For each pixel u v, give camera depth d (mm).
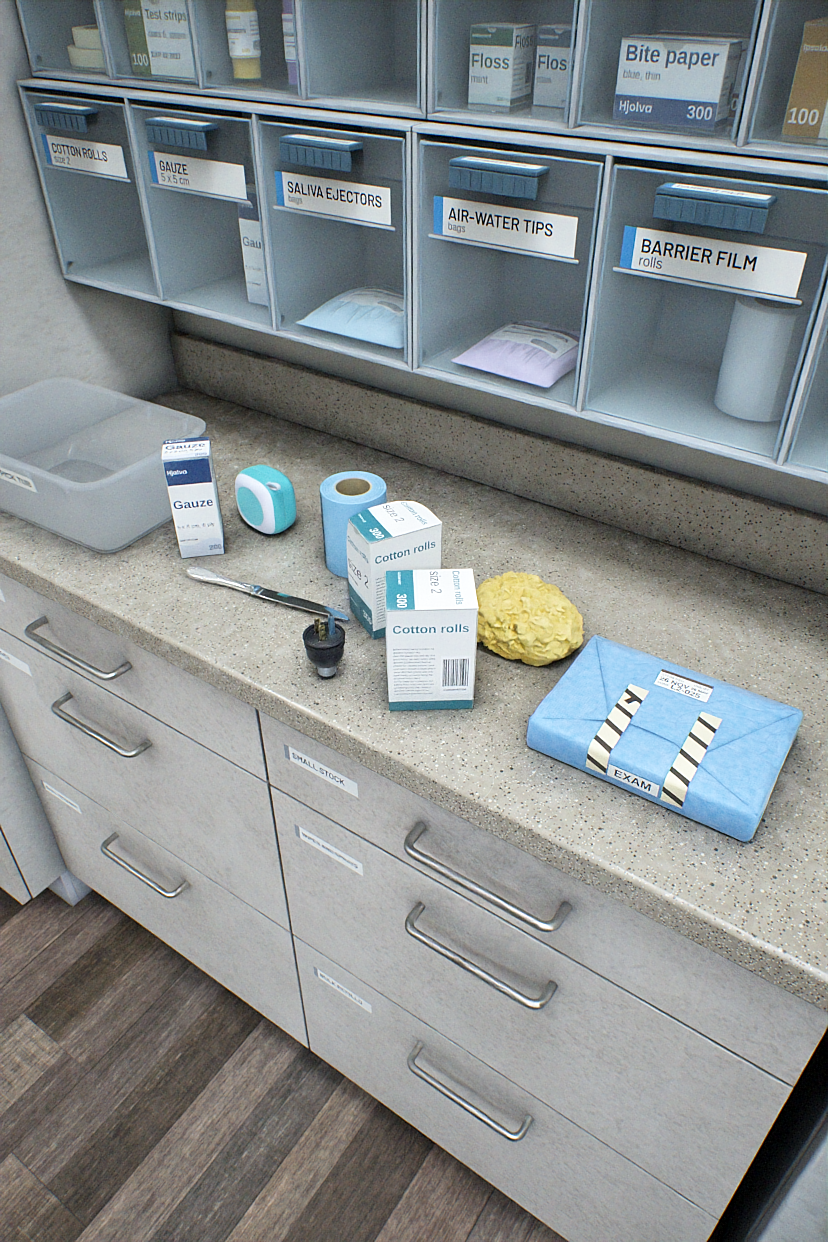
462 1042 1074
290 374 1320
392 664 826
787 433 767
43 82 1079
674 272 753
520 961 901
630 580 1035
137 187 1068
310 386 1309
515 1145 1139
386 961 1081
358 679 900
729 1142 849
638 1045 854
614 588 1022
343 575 1040
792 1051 727
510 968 919
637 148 732
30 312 1224
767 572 1034
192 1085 1464
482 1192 1338
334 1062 1371
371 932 1064
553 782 790
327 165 870
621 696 820
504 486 1194
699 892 699
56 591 1050
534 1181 1162
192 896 1358
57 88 1060
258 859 1146
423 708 862
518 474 1171
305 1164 1370
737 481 1020
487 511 1159
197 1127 1413
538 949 870
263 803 1055
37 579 1064
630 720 795
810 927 674
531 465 1151
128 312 1358
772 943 663
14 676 1317
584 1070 939
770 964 667
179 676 1013
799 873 712
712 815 736
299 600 995
